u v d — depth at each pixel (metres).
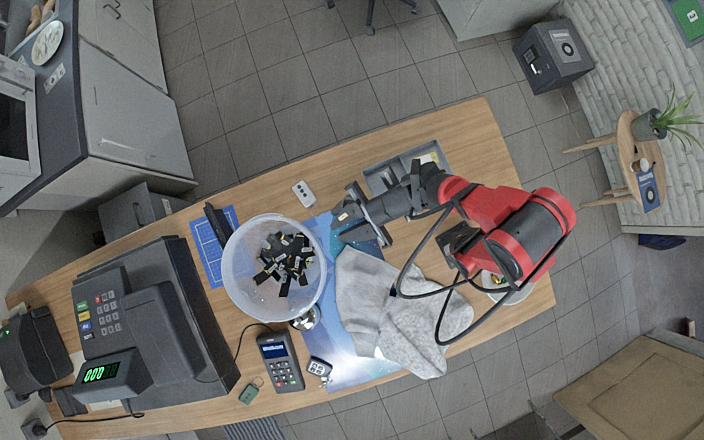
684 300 1.637
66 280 0.709
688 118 0.901
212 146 1.681
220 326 0.706
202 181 1.673
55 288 0.708
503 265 0.321
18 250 0.845
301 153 1.679
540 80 1.574
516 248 0.285
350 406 1.625
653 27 0.954
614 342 1.631
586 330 1.637
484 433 1.614
